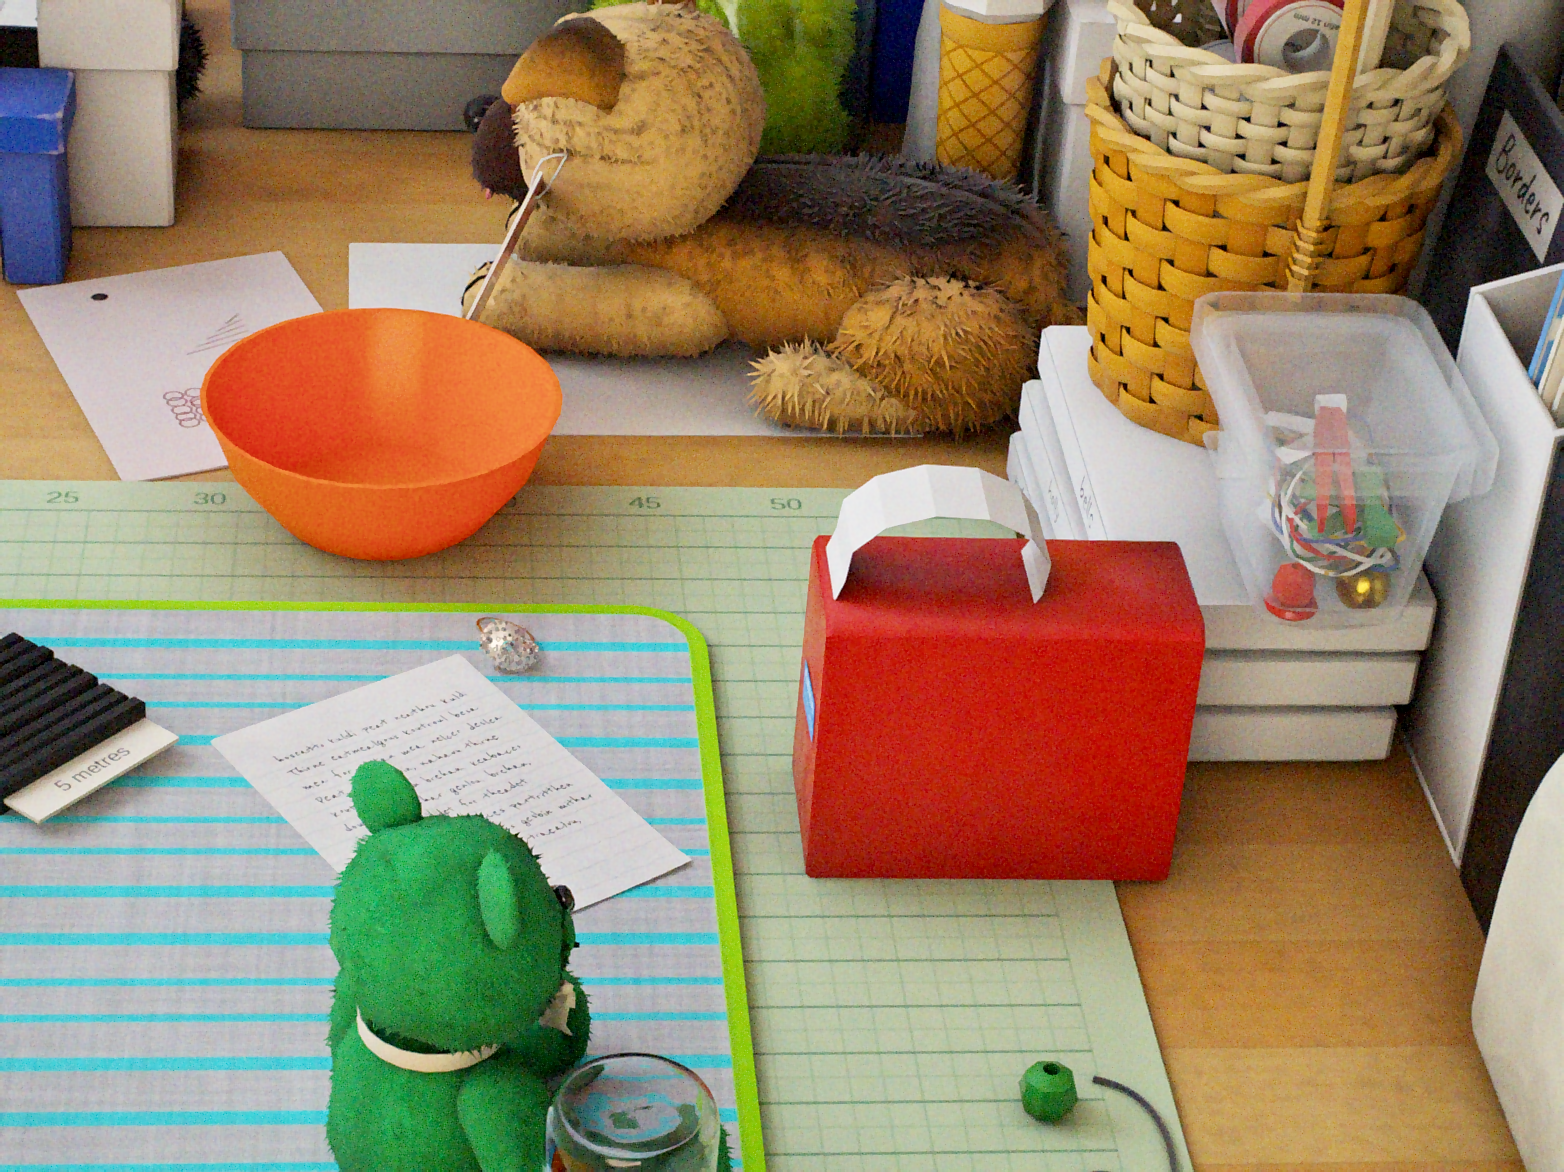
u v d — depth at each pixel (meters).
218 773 0.990
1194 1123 0.898
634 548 1.118
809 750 0.967
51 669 1.010
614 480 1.160
